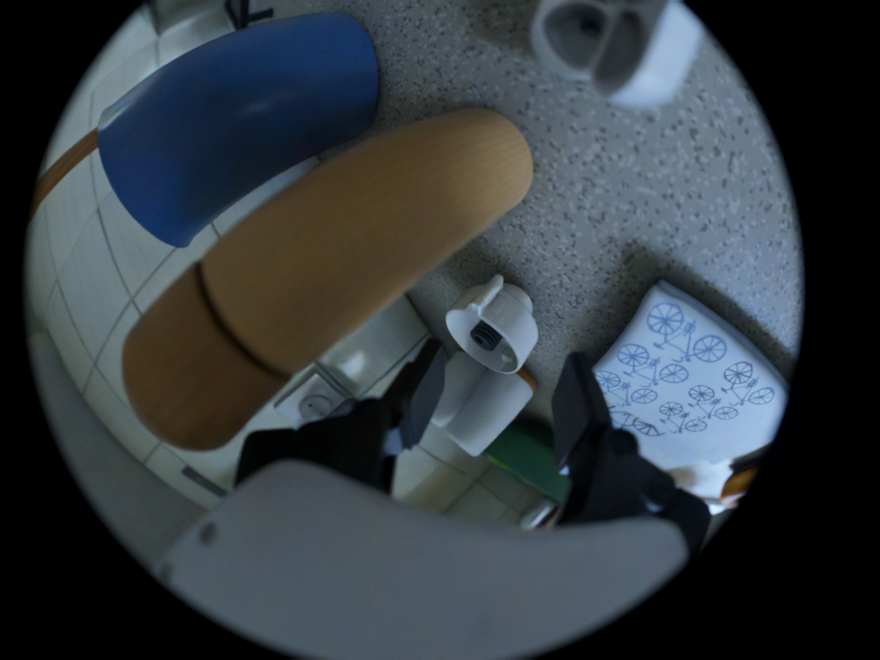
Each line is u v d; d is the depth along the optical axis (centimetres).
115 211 8.0
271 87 5.9
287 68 5.7
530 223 10.1
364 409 6.0
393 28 6.2
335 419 6.1
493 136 6.2
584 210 7.3
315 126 9.5
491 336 12.4
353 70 7.9
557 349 14.1
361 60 7.7
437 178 5.2
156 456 9.6
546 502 26.8
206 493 13.3
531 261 11.6
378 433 5.1
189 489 11.6
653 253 5.5
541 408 22.0
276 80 5.8
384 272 5.0
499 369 13.6
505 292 11.7
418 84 8.5
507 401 17.6
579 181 6.7
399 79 8.9
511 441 21.6
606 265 7.8
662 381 5.9
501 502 37.9
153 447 9.8
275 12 7.4
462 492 45.1
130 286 10.8
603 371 9.0
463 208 5.8
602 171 5.7
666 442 6.3
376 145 5.1
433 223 5.4
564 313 11.7
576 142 5.7
